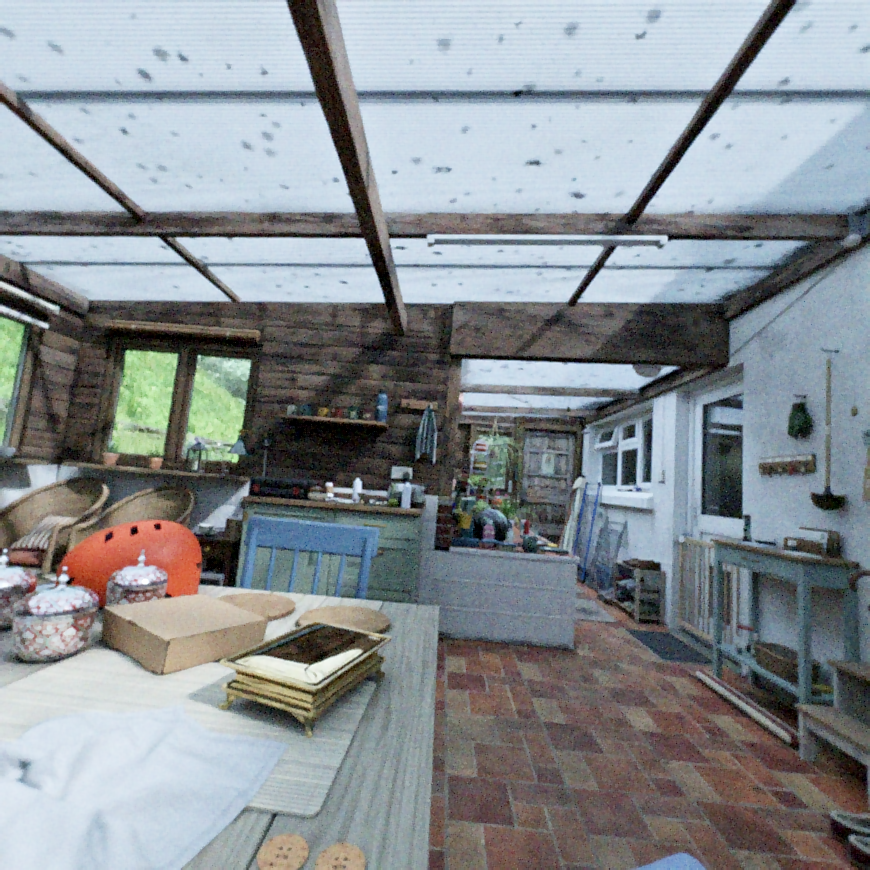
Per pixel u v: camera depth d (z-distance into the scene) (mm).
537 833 1384
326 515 2694
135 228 2247
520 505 6434
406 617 1006
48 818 350
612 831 1418
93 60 1450
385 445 3231
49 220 2260
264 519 1277
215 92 1562
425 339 3315
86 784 405
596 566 5198
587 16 1288
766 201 2105
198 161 1902
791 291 2669
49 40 1387
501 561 3134
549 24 1312
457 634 3084
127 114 1663
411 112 1632
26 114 1616
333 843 375
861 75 1458
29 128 1738
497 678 2482
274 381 3300
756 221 2190
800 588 2117
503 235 2209
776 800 1638
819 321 2445
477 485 4399
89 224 2254
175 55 1428
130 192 2117
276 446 3244
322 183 2029
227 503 3204
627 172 1925
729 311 3187
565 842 1358
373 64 1447
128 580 822
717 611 2729
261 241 2531
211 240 2530
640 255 2615
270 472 3225
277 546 1254
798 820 1541
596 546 5283
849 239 2172
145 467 3275
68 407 3300
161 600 817
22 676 609
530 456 6566
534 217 2214
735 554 2596
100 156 1883
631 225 2200
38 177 2022
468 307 3294
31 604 645
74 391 3319
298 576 2664
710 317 3252
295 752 487
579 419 6529
